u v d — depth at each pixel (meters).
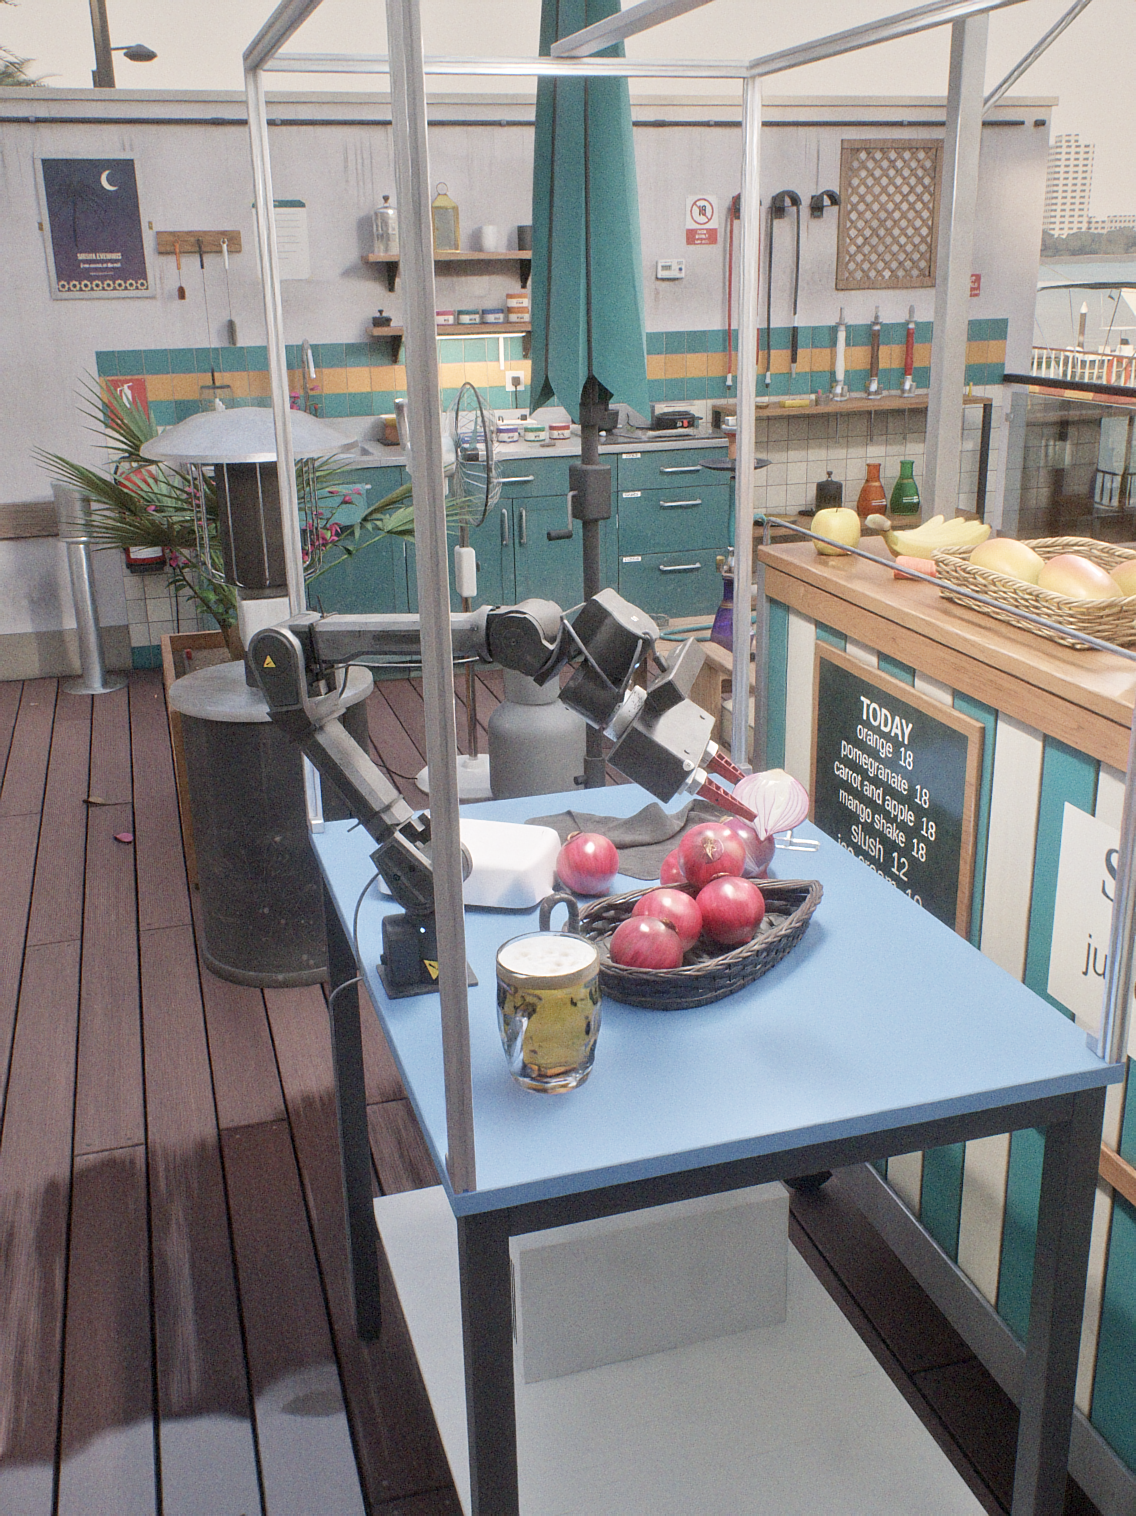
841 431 6.796
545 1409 1.866
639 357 3.535
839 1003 1.556
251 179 5.777
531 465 5.817
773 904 1.735
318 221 5.892
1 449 5.817
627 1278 1.905
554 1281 1.871
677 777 1.403
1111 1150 1.646
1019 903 1.774
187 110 5.642
